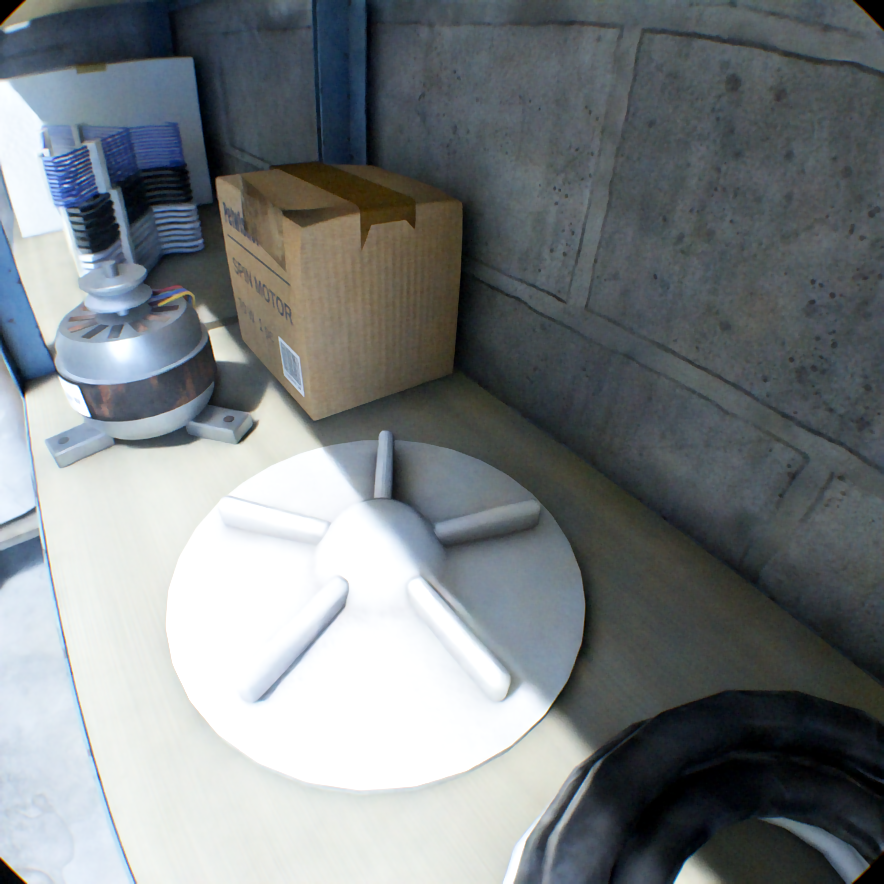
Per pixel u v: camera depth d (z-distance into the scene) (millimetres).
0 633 762
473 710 246
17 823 549
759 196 261
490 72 375
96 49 894
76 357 337
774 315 278
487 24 359
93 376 344
